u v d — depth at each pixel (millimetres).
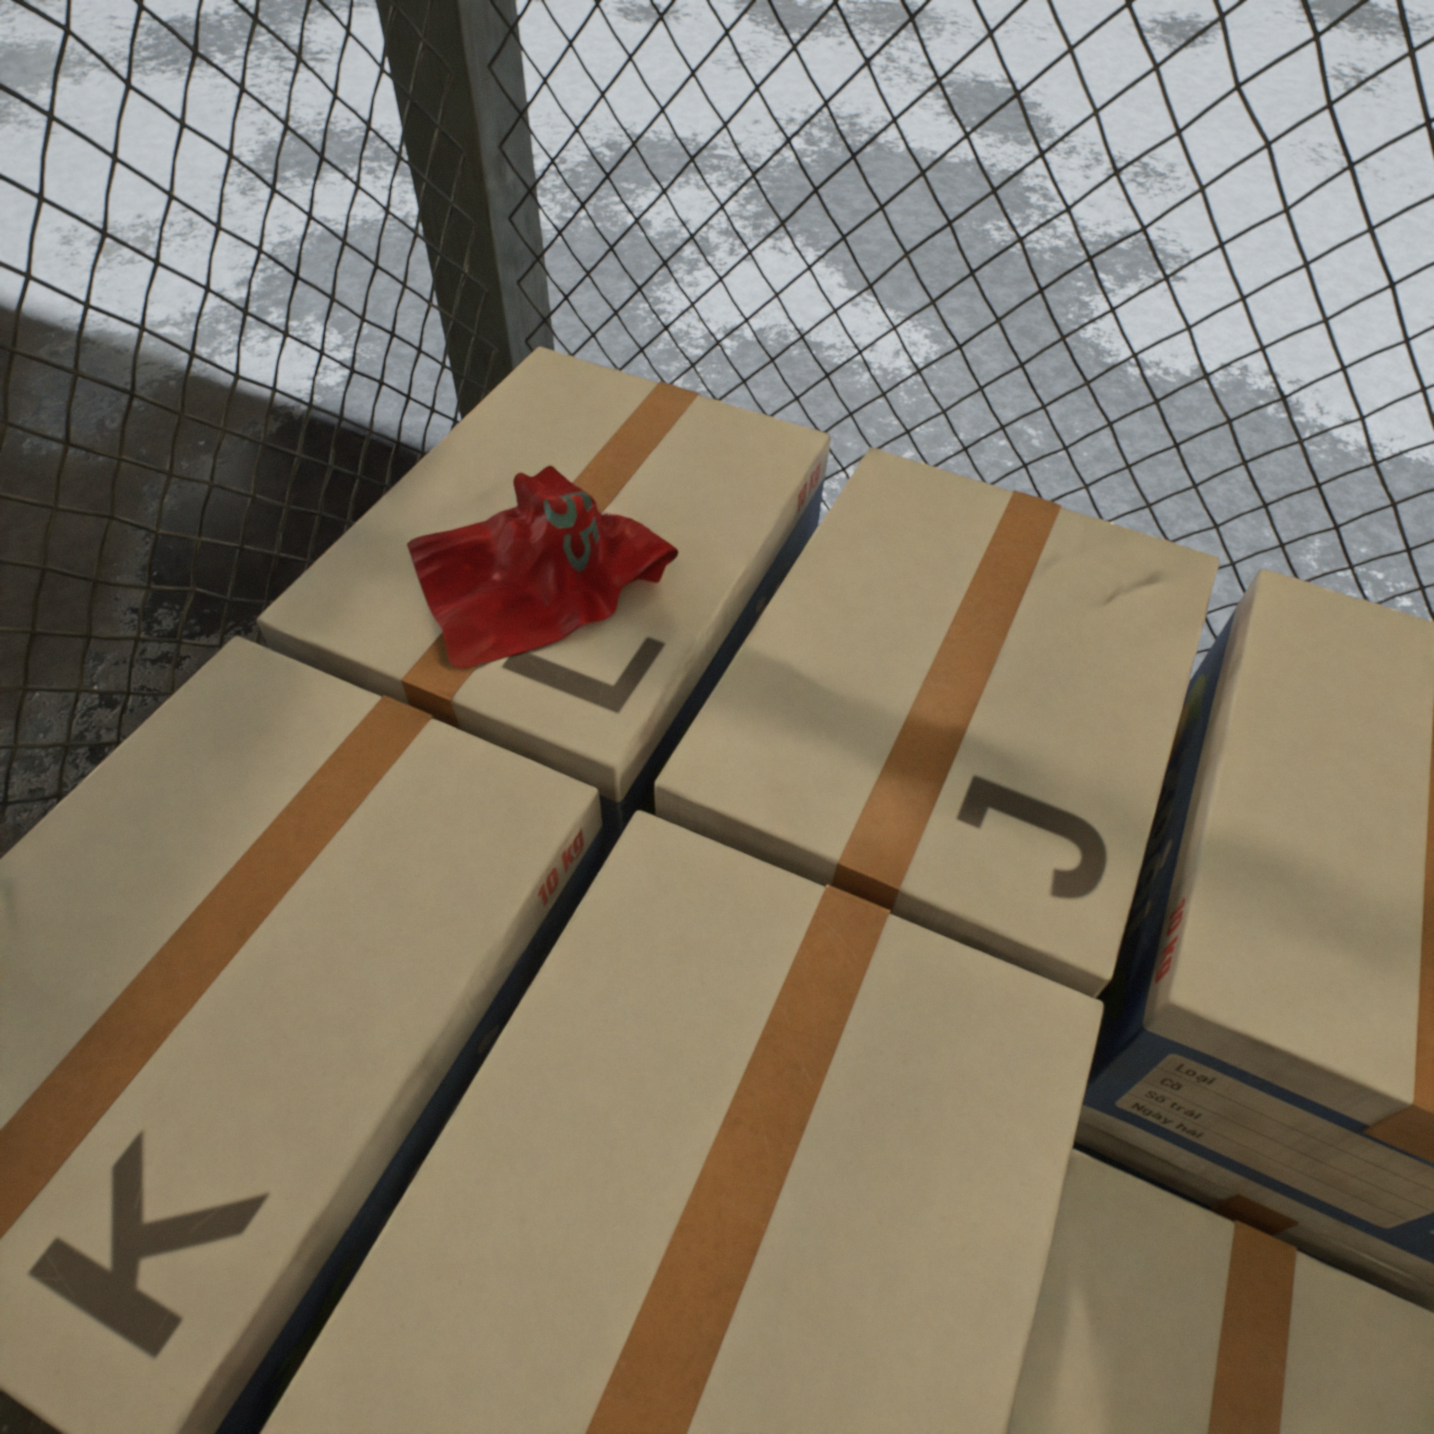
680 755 788
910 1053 648
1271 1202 818
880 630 875
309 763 774
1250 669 859
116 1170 593
